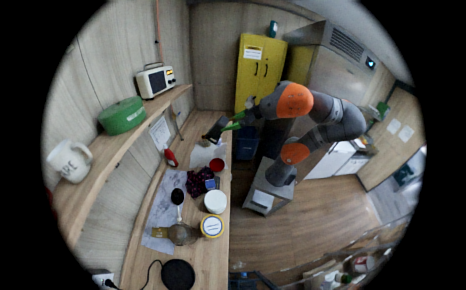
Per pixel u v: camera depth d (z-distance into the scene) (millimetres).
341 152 1168
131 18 203
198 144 989
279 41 673
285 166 789
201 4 578
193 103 1367
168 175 727
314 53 471
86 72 143
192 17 673
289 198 809
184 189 666
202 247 432
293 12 580
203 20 710
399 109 708
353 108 335
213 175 723
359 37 499
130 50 293
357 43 295
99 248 159
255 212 1368
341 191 1544
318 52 426
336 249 841
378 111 992
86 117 189
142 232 420
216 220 462
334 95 596
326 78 525
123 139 240
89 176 138
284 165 793
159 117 679
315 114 378
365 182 1510
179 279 284
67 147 89
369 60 332
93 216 188
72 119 137
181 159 850
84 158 137
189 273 316
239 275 779
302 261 837
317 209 1349
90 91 182
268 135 1414
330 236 1005
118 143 227
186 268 332
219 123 497
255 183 910
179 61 792
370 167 1433
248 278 724
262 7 601
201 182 684
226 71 1136
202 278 314
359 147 1187
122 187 369
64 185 94
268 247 1022
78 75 119
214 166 807
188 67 1010
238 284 541
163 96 503
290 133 879
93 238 154
